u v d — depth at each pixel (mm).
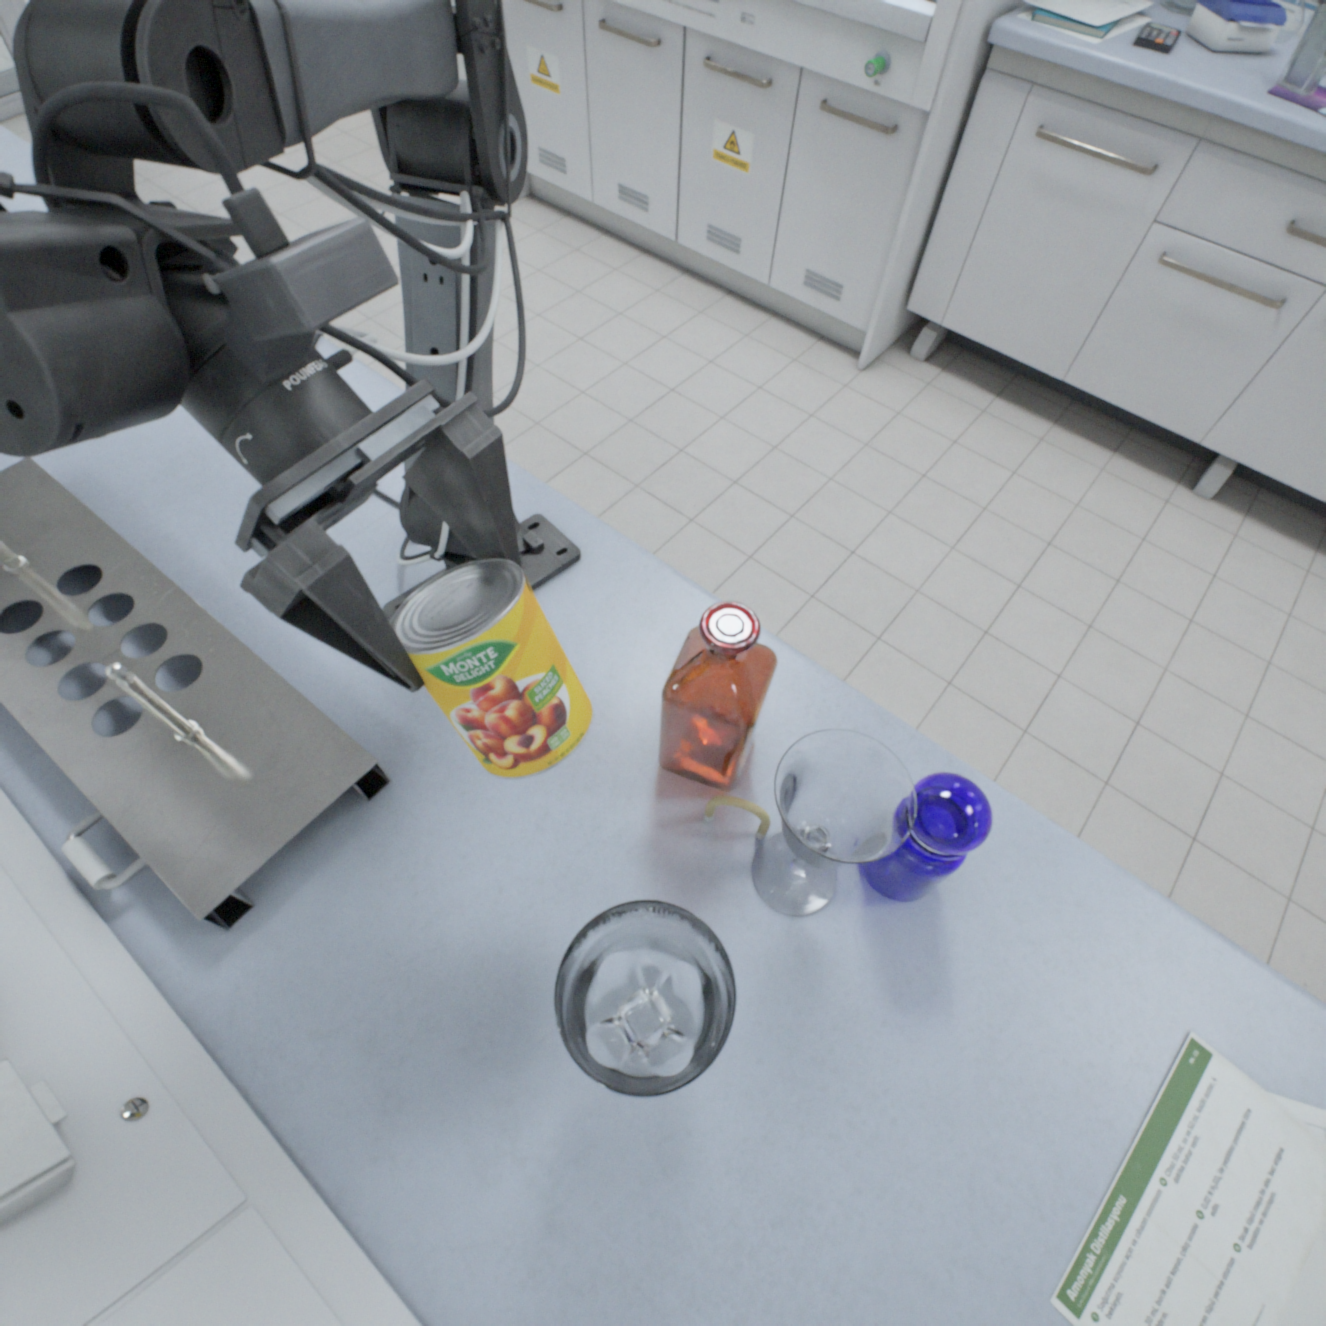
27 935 496
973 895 569
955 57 1662
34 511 690
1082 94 1680
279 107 296
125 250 253
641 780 611
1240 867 1510
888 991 529
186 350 281
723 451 2134
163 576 654
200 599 693
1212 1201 464
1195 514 2074
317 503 344
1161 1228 456
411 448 338
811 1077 497
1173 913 568
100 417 255
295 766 561
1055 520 2037
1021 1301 437
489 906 551
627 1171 465
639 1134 476
